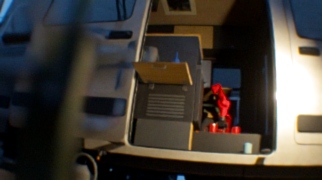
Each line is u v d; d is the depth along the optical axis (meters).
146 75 2.238
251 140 2.190
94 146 2.216
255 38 4.071
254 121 3.789
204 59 4.208
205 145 2.264
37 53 0.154
